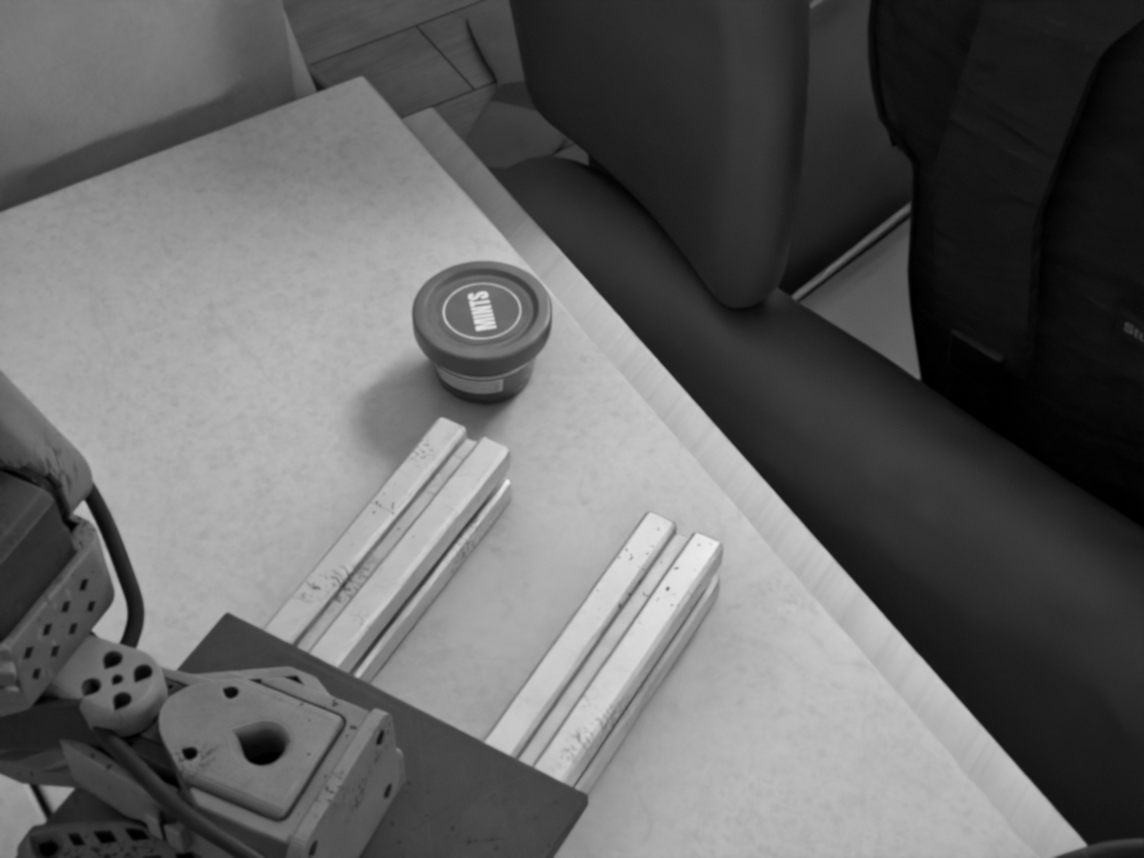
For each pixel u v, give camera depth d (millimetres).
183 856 567
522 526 712
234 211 820
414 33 2086
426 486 690
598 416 746
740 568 699
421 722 614
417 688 666
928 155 973
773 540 751
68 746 541
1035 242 926
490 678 669
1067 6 815
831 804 637
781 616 686
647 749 651
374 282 793
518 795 598
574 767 612
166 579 696
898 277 1244
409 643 678
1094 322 955
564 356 767
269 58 892
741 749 651
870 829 631
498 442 738
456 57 2060
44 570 517
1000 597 920
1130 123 851
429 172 836
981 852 626
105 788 547
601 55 981
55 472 514
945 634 959
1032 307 965
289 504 718
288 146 847
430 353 727
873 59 957
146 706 532
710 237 960
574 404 750
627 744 652
